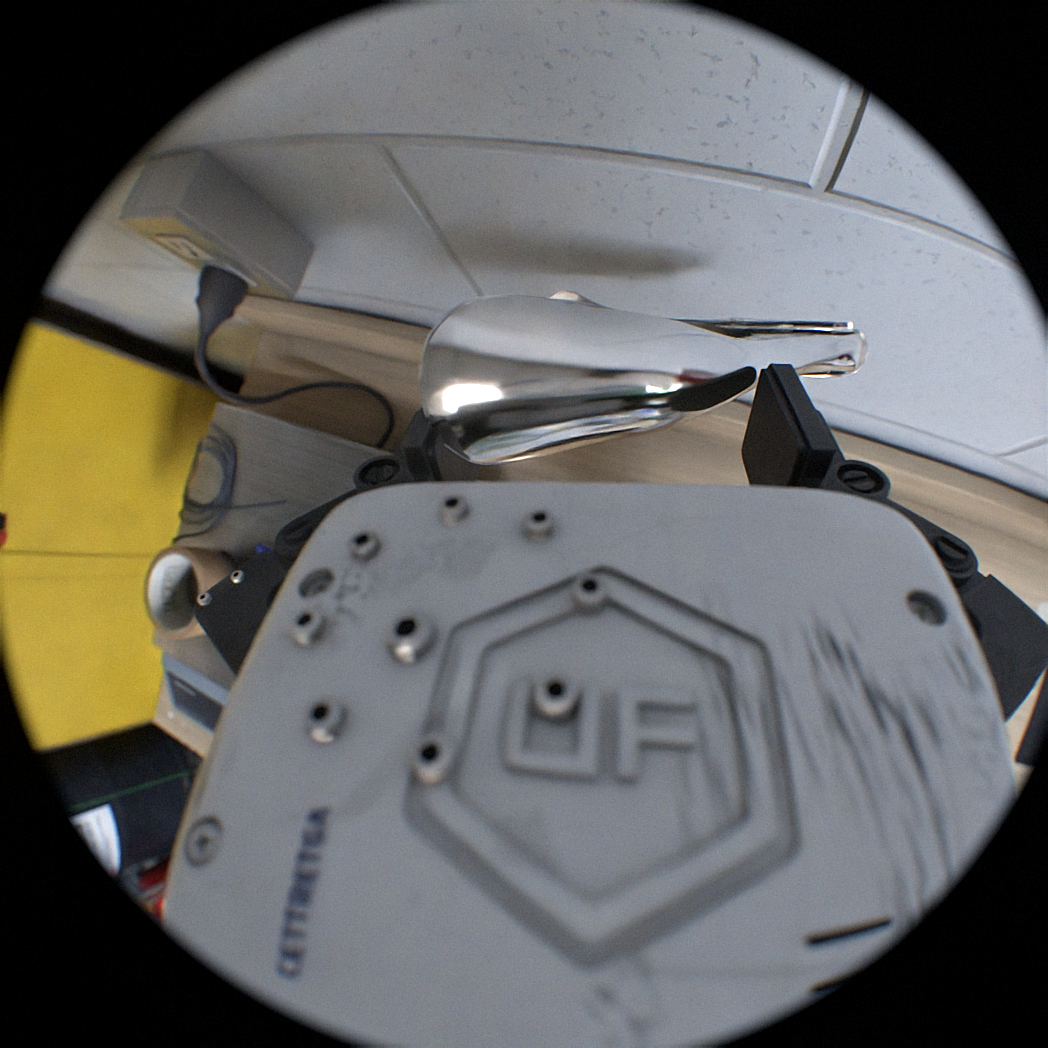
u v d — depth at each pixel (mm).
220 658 484
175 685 538
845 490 90
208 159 247
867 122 122
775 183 167
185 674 522
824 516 67
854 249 184
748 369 121
